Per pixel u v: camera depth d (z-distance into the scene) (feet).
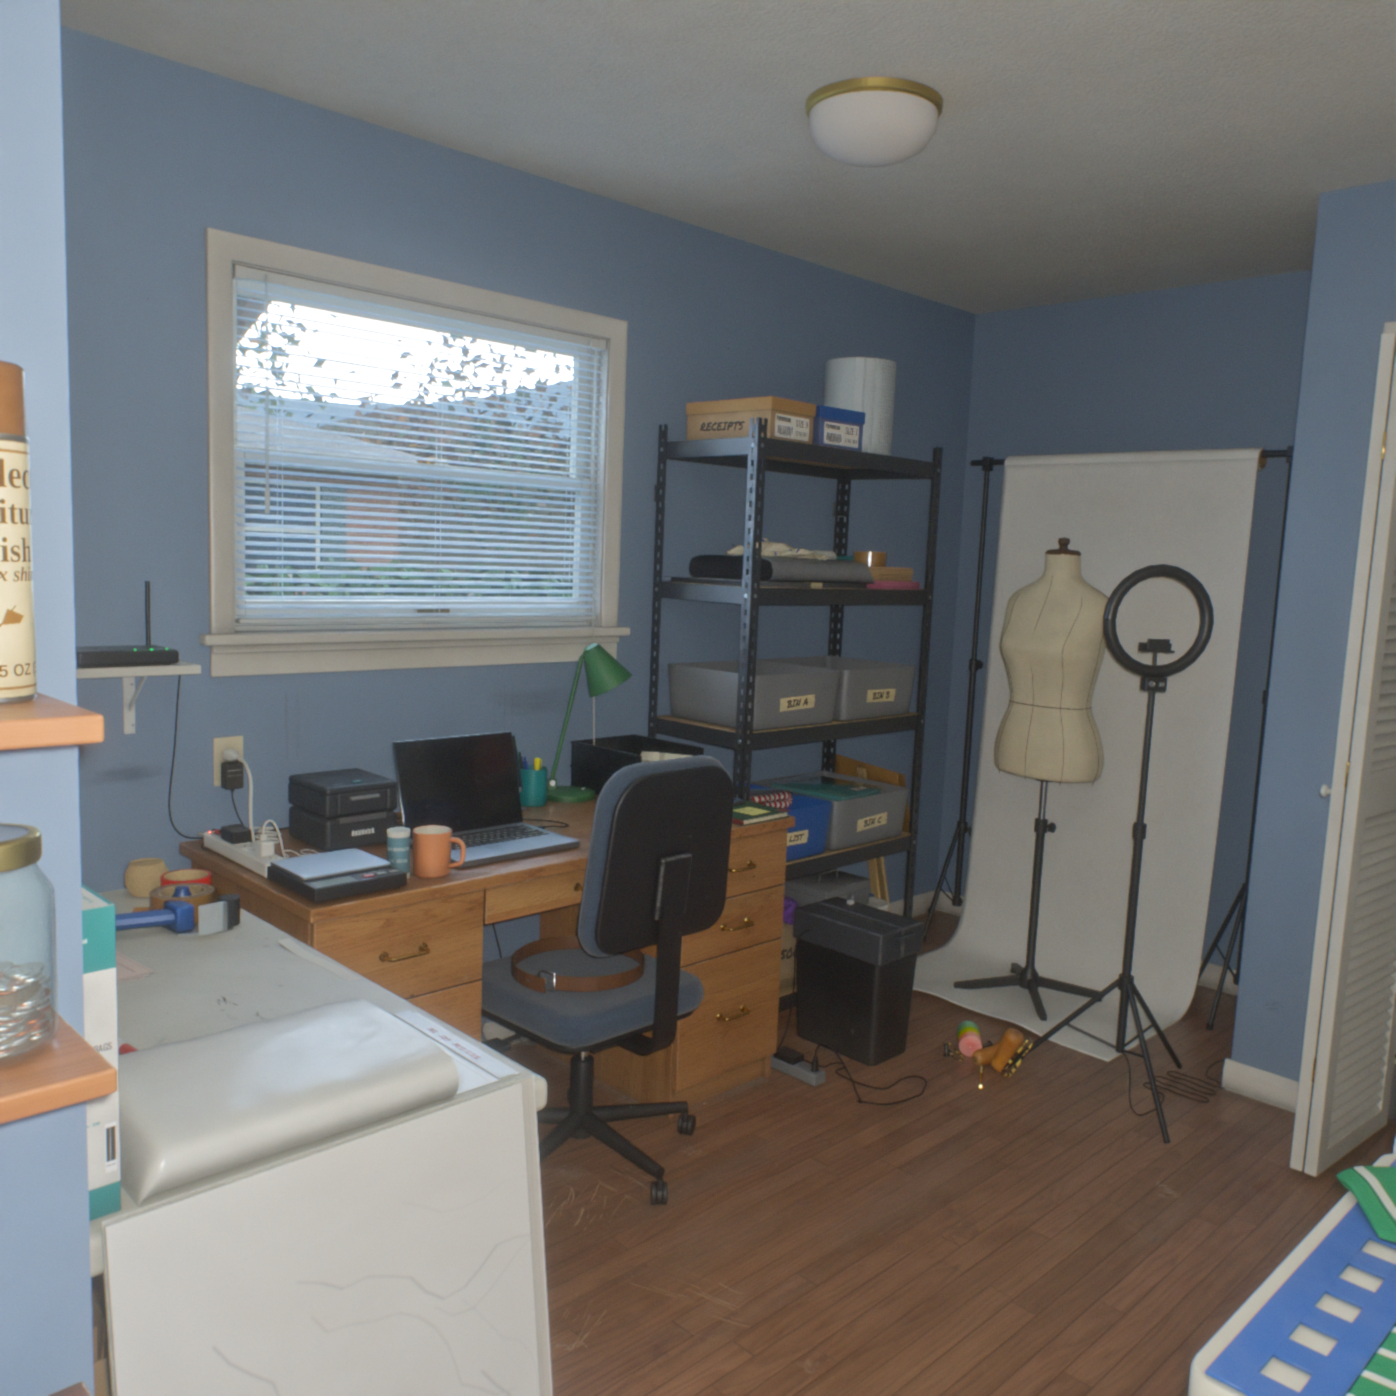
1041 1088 10.819
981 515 15.477
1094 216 10.920
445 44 7.751
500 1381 4.902
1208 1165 9.531
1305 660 10.291
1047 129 8.811
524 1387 4.986
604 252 11.017
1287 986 10.558
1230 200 10.294
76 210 7.889
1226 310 13.115
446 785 9.143
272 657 9.165
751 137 9.234
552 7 7.159
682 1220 8.433
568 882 8.768
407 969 7.868
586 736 11.557
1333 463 10.040
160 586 8.556
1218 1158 9.652
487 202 10.080
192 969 6.289
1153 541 13.117
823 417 11.436
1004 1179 9.182
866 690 12.380
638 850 8.027
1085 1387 6.879
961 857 15.288
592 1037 8.219
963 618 15.763
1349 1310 3.755
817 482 13.541
